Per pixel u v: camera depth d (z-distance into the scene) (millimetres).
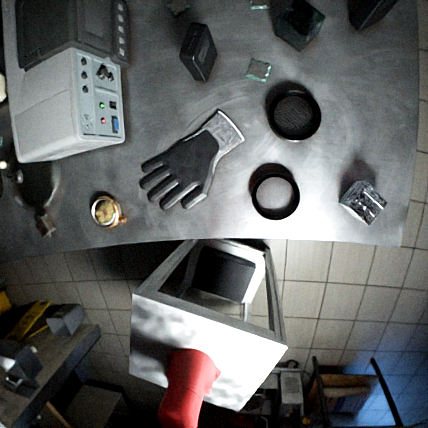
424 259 1043
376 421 2052
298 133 326
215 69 283
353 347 1579
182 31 239
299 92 265
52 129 283
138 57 282
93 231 553
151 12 214
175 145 387
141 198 476
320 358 1723
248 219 454
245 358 662
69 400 2494
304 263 1322
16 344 1366
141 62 289
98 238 563
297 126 318
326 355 1691
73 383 2576
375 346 1518
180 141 380
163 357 747
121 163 433
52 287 1986
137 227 522
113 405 2457
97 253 1640
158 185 451
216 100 322
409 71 176
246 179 405
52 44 175
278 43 226
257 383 716
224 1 186
